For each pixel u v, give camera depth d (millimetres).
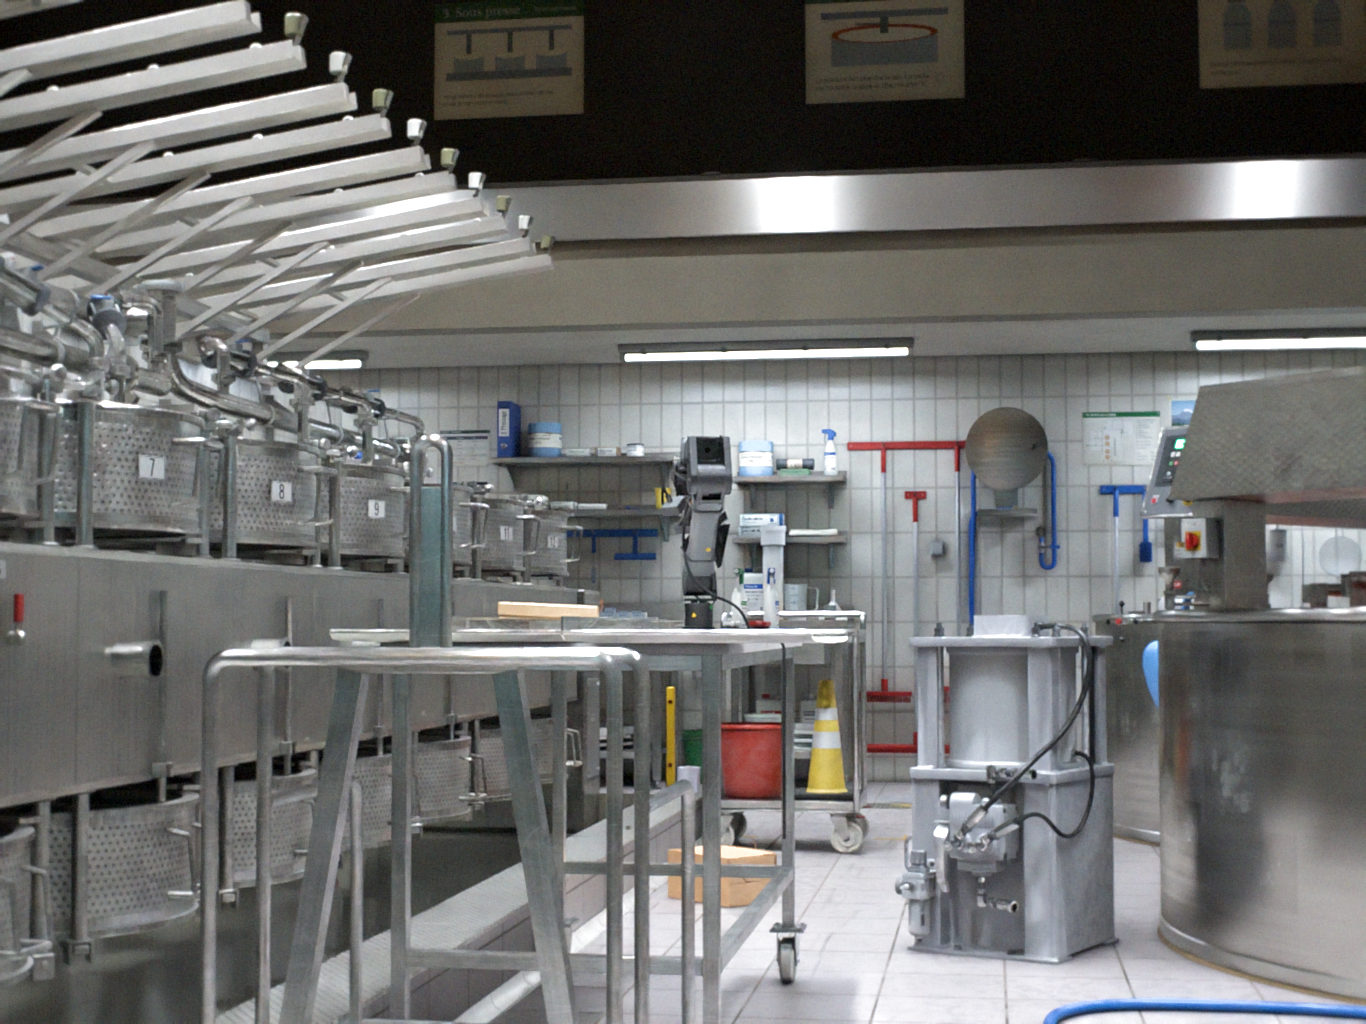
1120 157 10678
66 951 3481
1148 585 10526
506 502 6407
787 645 4443
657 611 10921
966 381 10744
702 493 3946
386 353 10655
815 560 10820
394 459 7521
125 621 3650
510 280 9666
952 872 5218
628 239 9582
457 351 10580
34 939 3338
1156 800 7586
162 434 3721
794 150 10969
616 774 2500
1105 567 10568
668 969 3438
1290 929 4609
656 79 11119
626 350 10290
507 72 11259
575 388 11092
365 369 11297
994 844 5009
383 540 5078
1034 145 10757
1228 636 4860
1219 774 4891
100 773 3540
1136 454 10572
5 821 3374
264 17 11520
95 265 6227
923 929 5116
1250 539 6329
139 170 5448
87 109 4803
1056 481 10635
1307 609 4579
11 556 3223
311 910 2649
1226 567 6250
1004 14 10824
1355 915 4443
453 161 6091
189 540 4039
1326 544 10265
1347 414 5755
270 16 11515
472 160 11265
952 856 5079
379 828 5027
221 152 5412
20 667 3249
